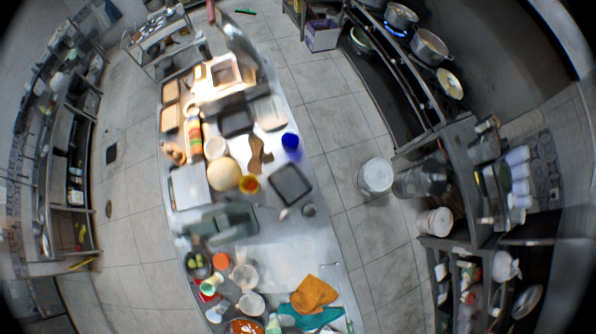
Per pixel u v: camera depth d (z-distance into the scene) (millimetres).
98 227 1521
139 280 1422
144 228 1584
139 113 1912
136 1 1806
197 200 769
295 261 784
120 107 1941
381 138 1886
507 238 656
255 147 900
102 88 2056
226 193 849
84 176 1480
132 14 2026
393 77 1975
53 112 982
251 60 700
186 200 767
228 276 755
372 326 1399
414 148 1398
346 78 2060
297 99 1965
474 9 595
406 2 1219
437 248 1341
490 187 845
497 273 599
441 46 1106
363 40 1983
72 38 1120
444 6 851
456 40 958
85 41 1426
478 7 547
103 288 1297
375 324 1404
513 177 723
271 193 855
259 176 872
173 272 1493
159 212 1638
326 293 744
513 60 509
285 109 957
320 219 833
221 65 883
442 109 1055
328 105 1958
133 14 2043
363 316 1437
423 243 1565
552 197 362
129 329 1180
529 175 610
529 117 532
